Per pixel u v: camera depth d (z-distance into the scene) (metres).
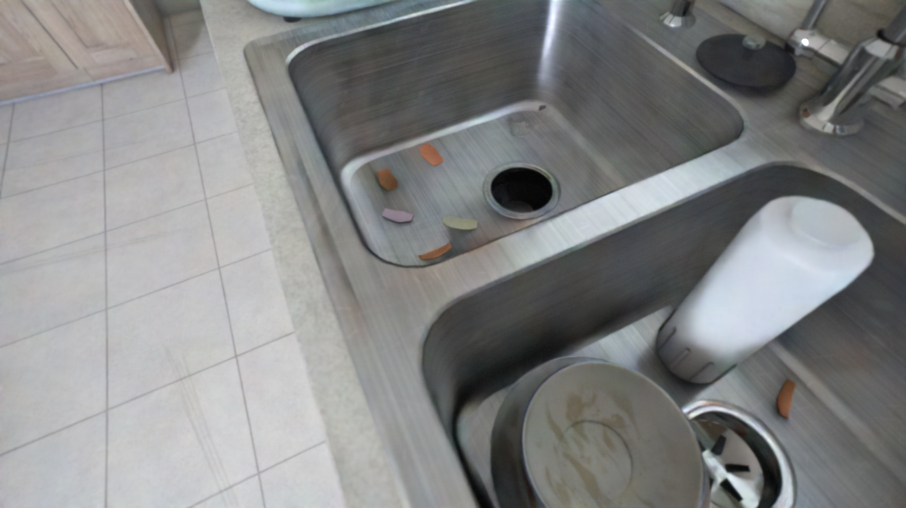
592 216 0.378
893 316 0.398
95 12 1.829
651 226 0.393
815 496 0.422
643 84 0.563
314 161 0.424
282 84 0.497
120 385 1.236
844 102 0.407
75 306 1.384
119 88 2.041
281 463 1.110
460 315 0.351
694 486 0.366
